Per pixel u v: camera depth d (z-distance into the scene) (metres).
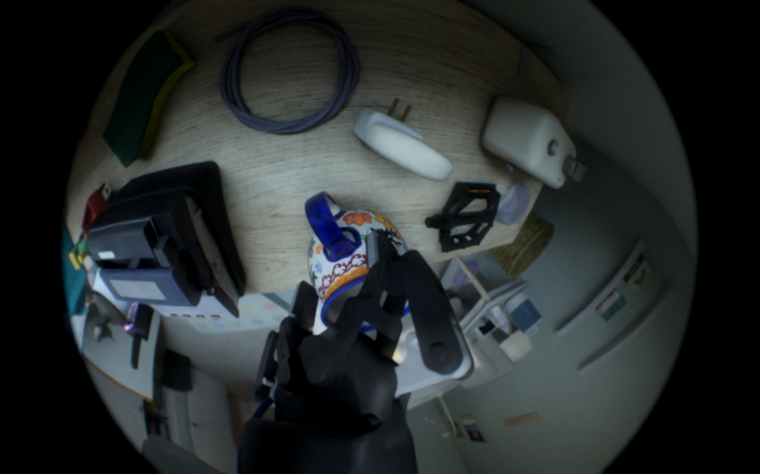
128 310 0.094
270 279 0.235
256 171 0.146
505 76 0.145
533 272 1.055
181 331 1.049
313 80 0.115
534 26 0.068
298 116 0.131
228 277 0.163
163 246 0.064
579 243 0.717
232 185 0.144
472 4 0.082
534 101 0.175
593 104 0.148
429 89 0.146
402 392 0.062
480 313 0.973
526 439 0.797
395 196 0.218
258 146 0.133
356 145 0.166
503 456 0.952
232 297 0.166
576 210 0.713
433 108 0.161
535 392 0.905
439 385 1.656
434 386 1.625
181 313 0.135
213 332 1.186
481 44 0.115
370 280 0.099
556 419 0.616
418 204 0.237
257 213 0.172
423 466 1.615
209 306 0.140
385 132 0.092
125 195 0.057
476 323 1.087
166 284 0.072
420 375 0.057
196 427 0.868
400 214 0.238
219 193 0.135
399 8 0.082
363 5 0.076
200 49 0.050
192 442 0.631
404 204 0.230
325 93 0.125
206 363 1.555
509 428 1.039
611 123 0.146
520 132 0.140
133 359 0.056
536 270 1.031
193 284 0.098
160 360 1.156
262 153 0.139
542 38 0.082
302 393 0.071
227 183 0.140
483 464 1.179
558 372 0.762
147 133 0.059
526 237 0.769
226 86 0.085
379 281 0.094
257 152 0.136
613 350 0.367
